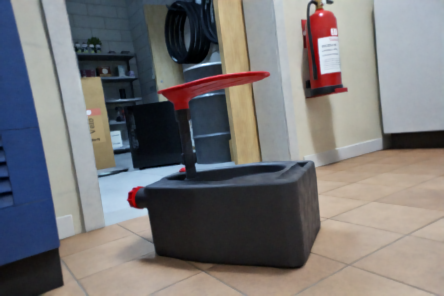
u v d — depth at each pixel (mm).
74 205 1125
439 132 1871
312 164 826
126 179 2349
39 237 676
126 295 652
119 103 6225
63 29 1104
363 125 2016
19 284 704
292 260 655
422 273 596
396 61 1920
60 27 1099
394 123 1978
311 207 765
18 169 658
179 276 696
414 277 585
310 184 772
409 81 1881
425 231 771
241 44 1797
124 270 770
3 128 646
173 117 2781
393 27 1910
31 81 1064
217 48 4250
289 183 642
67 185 1113
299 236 655
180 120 874
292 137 1674
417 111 1872
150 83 6062
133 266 785
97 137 3028
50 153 1088
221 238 708
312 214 770
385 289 557
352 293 555
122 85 6273
